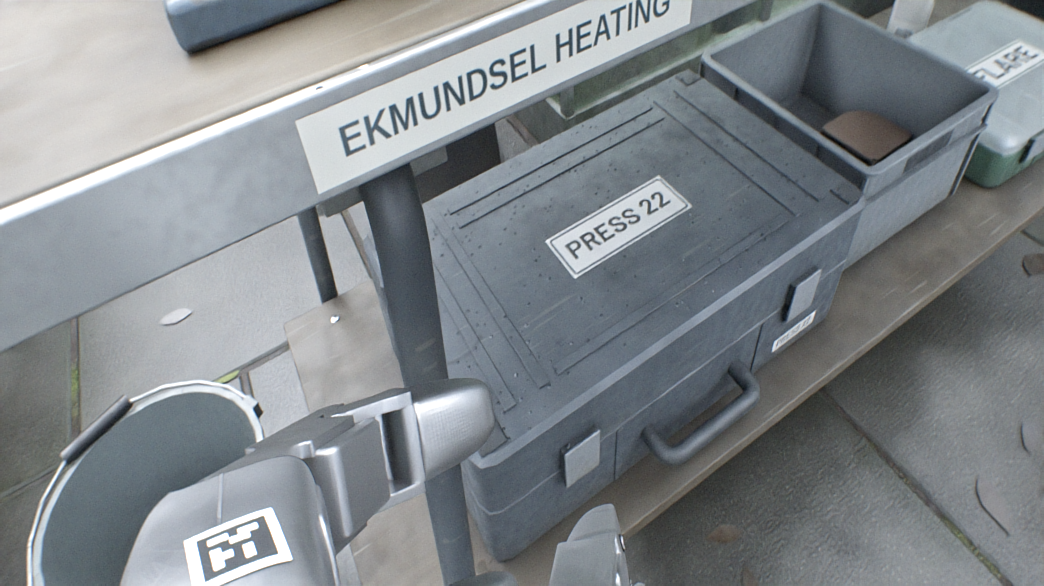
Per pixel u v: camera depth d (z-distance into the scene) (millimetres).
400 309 276
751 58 917
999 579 845
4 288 130
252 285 1309
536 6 166
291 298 1276
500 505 529
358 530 164
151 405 812
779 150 703
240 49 160
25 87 156
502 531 556
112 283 142
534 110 1505
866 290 769
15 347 1250
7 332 135
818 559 876
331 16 168
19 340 137
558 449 535
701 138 725
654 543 908
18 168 133
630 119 761
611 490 631
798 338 724
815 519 912
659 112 768
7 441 1108
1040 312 1111
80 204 130
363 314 808
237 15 160
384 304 670
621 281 597
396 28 161
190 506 113
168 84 151
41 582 671
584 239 636
